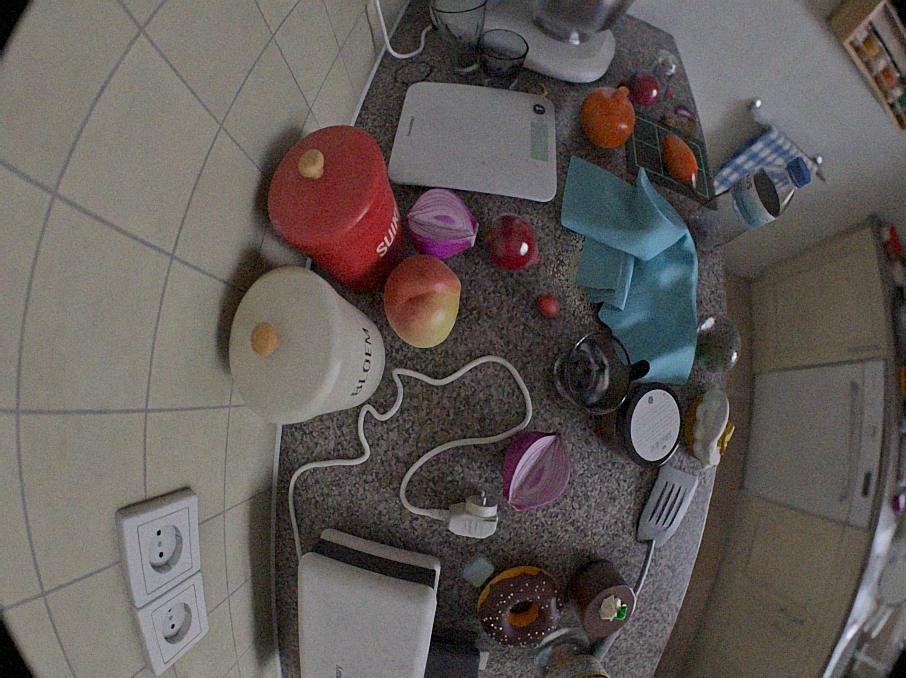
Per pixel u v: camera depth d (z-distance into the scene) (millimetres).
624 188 372
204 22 107
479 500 308
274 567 307
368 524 319
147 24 68
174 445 165
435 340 299
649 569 309
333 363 202
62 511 58
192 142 143
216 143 166
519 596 271
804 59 266
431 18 420
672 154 344
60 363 69
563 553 315
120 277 110
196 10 95
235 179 199
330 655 213
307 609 220
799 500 718
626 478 326
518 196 352
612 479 326
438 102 369
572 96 395
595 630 248
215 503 211
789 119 435
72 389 78
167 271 149
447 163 355
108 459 101
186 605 144
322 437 332
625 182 372
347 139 221
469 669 232
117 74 65
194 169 153
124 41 59
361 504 322
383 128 383
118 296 110
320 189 212
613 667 286
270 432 313
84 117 56
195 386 190
